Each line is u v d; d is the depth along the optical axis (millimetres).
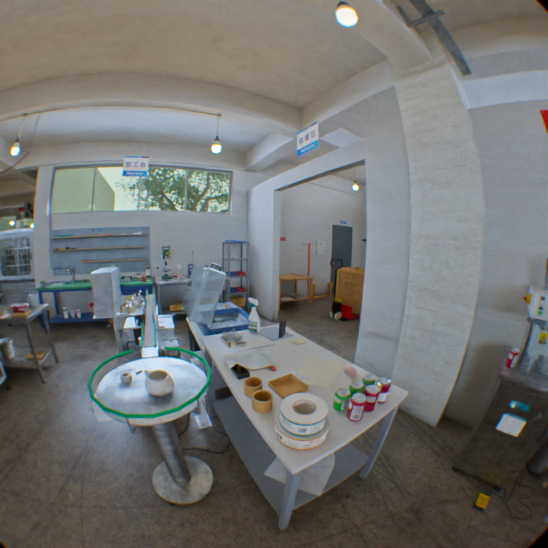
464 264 1164
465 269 1158
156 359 1048
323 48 1499
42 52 644
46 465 582
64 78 1202
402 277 1837
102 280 1110
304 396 732
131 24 910
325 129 2702
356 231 6778
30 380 1339
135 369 918
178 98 1993
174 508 699
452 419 1223
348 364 1169
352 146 2212
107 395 679
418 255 1503
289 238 5541
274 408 823
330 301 5656
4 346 1232
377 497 755
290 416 626
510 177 855
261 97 2486
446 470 760
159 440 802
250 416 773
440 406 1221
